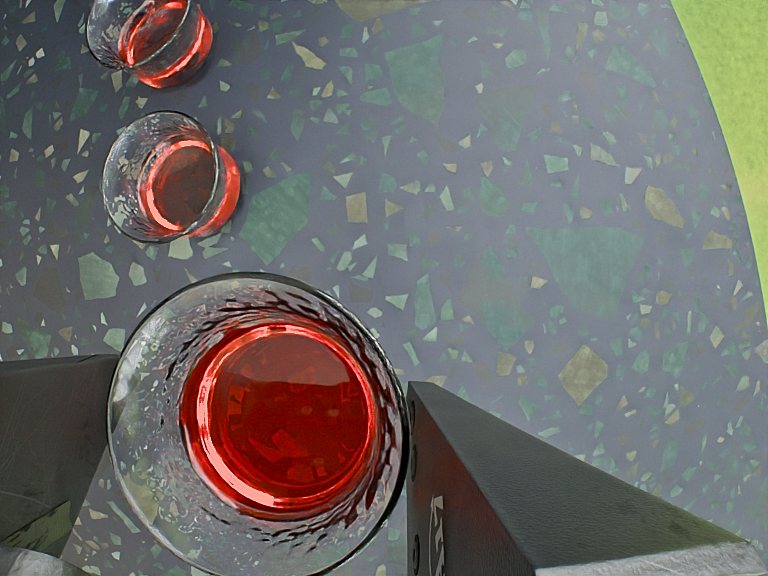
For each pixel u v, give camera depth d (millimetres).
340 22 301
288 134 306
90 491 324
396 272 310
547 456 53
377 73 302
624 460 315
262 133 306
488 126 303
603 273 307
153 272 313
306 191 308
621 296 308
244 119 306
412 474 92
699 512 317
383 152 305
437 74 302
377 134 305
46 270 314
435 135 304
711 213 303
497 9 298
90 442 95
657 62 297
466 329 311
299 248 310
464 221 307
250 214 309
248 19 301
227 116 306
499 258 308
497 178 305
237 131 306
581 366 311
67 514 81
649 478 315
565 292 308
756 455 313
